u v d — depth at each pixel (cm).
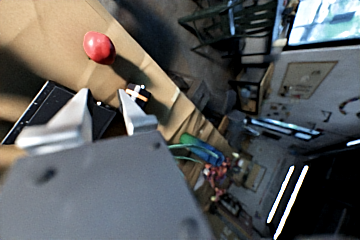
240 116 220.2
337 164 469.7
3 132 20.7
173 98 49.1
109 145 6.3
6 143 18.7
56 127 6.0
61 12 20.8
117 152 6.1
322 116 316.1
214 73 225.9
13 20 17.8
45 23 20.0
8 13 17.4
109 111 28.4
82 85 26.3
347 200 242.6
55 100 21.1
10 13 17.5
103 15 25.0
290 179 699.6
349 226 314.4
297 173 692.3
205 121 79.7
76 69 24.7
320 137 418.7
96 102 28.8
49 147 5.7
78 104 8.7
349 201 238.9
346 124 299.5
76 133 6.1
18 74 19.8
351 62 178.3
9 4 17.2
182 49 148.2
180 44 143.3
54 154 5.2
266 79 251.7
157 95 42.6
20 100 20.8
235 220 581.0
